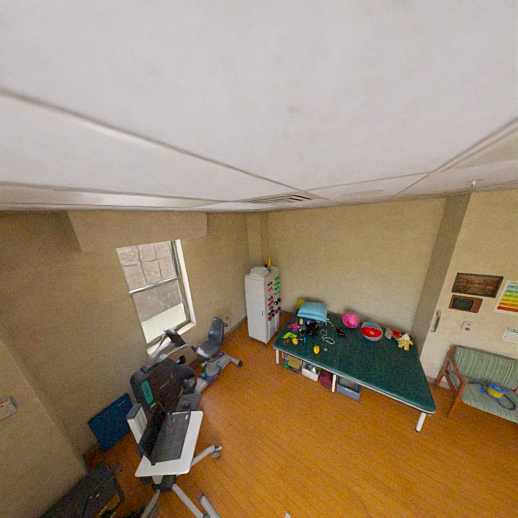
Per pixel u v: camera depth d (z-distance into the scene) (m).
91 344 1.890
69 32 0.136
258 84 0.199
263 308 3.213
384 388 2.089
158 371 1.982
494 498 1.548
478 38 0.159
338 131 0.322
